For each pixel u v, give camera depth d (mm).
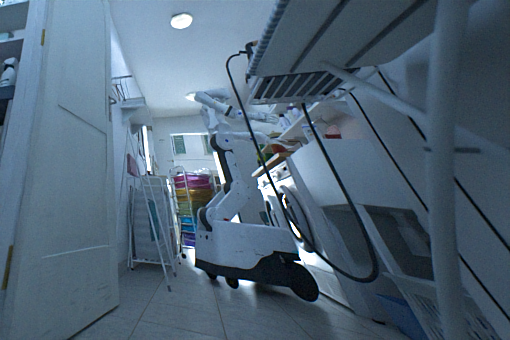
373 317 1843
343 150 1764
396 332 1724
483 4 797
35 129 1105
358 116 1260
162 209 2536
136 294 1672
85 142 1442
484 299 988
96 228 1374
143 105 2999
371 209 1821
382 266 1996
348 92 1180
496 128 821
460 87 872
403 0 747
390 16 797
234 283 2093
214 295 1824
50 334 974
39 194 1025
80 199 1286
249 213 5434
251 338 1231
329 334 1456
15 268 897
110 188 1614
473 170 895
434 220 641
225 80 4843
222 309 1557
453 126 578
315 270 2364
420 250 1716
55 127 1215
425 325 1389
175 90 5272
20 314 872
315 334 1417
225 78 4774
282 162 2443
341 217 2127
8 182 1029
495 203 870
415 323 1563
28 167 1038
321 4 748
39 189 1029
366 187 1680
